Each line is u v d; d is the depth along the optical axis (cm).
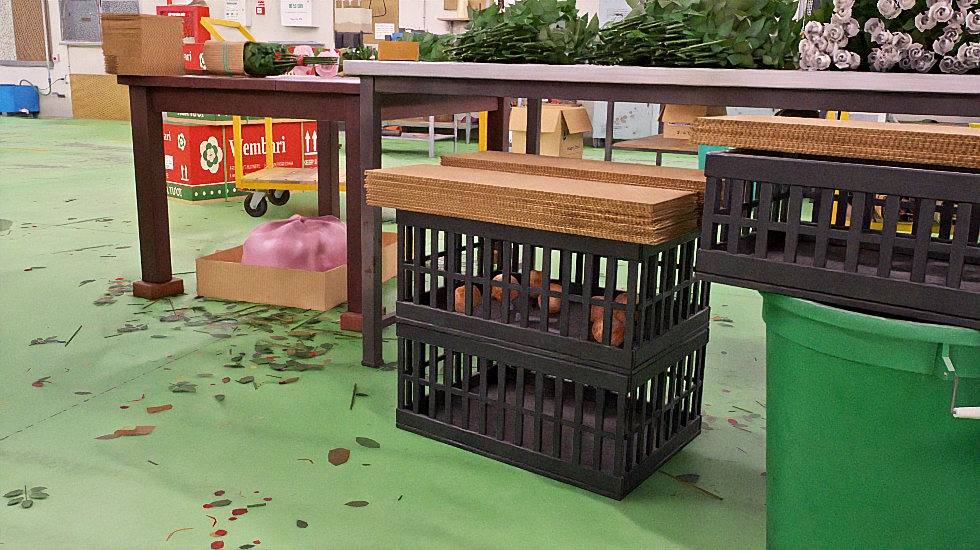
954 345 110.0
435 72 203.9
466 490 167.3
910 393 113.8
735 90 176.6
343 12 773.8
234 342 251.6
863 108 166.2
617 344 168.3
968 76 154.0
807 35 170.1
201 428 192.3
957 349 110.0
